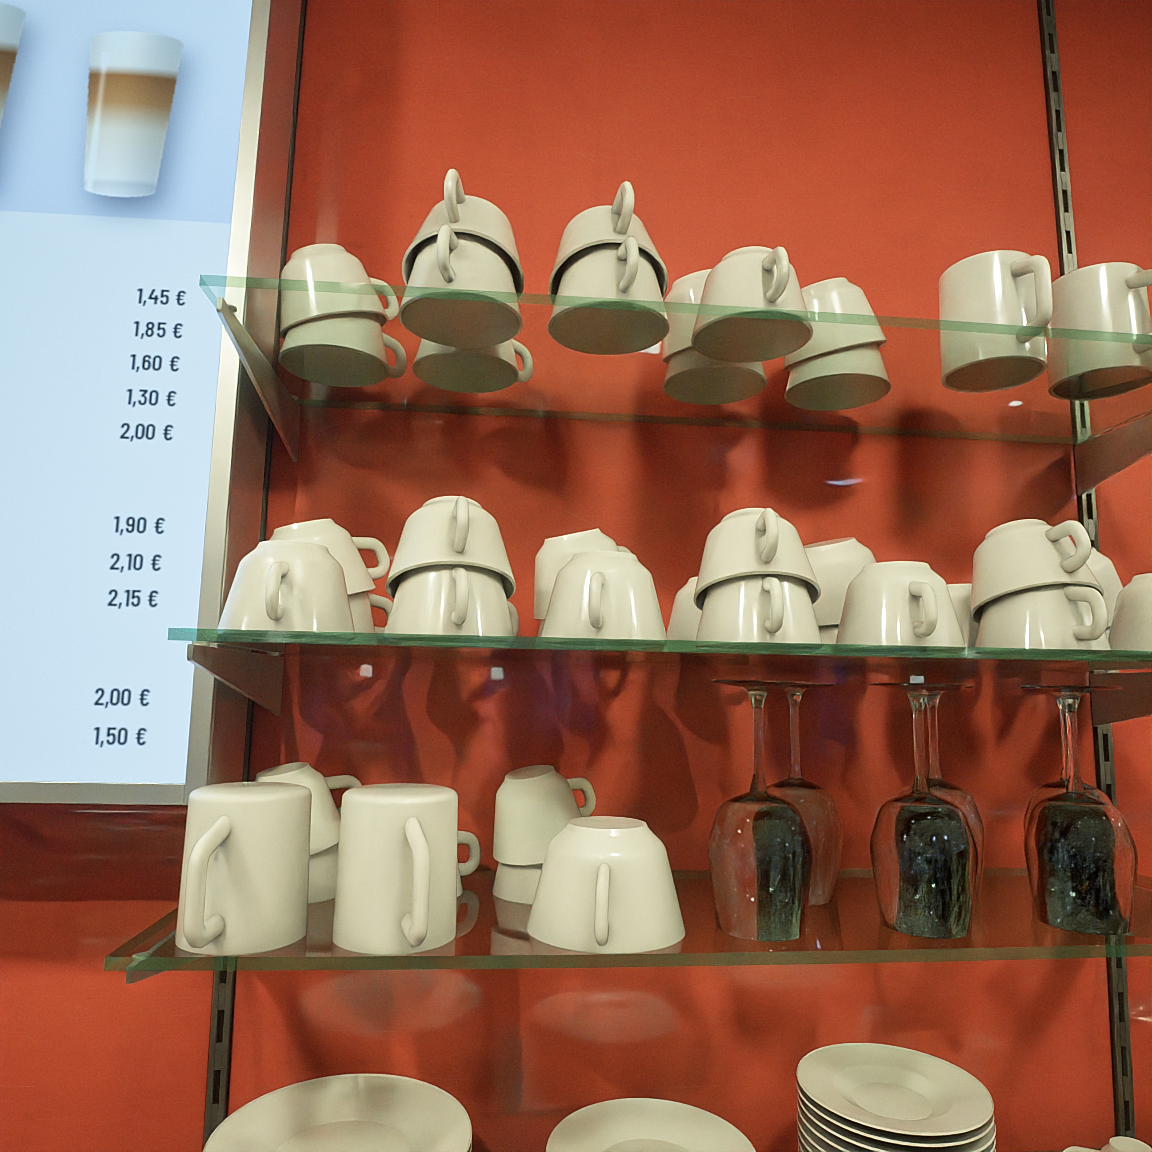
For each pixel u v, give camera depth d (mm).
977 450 841
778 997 747
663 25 875
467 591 513
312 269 661
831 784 779
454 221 576
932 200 876
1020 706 807
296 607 529
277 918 506
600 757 762
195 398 635
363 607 660
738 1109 731
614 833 544
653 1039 732
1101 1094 762
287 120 750
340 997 713
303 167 815
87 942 700
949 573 819
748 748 776
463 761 750
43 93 657
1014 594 599
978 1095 606
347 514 771
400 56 841
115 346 635
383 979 718
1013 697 808
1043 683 813
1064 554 596
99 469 621
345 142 822
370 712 749
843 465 825
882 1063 664
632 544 793
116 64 666
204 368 639
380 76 836
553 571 657
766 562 565
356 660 754
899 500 825
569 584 563
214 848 479
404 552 558
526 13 862
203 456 629
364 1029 711
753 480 813
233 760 655
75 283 638
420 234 585
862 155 876
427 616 534
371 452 782
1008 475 840
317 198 812
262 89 672
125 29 671
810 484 819
